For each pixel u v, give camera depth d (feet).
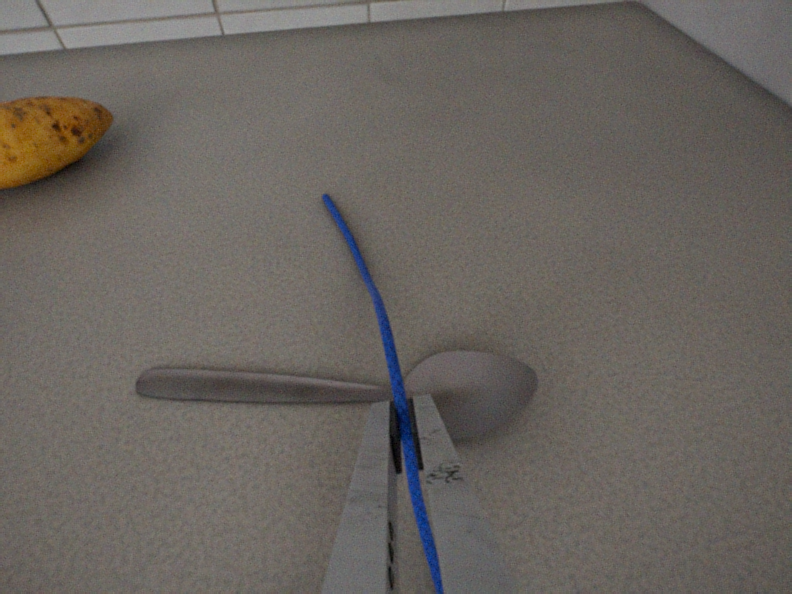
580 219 0.907
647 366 0.699
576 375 0.689
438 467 0.338
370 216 0.910
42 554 0.537
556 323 0.749
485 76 1.277
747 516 0.565
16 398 0.661
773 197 0.953
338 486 0.587
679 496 0.580
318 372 0.690
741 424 0.641
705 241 0.870
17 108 0.872
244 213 0.914
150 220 0.901
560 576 0.525
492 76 1.278
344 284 0.799
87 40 1.379
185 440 0.624
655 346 0.721
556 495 0.581
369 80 1.260
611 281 0.806
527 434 0.631
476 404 0.641
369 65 1.316
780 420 0.644
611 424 0.640
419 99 1.197
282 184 0.973
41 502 0.573
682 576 0.525
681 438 0.628
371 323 0.747
